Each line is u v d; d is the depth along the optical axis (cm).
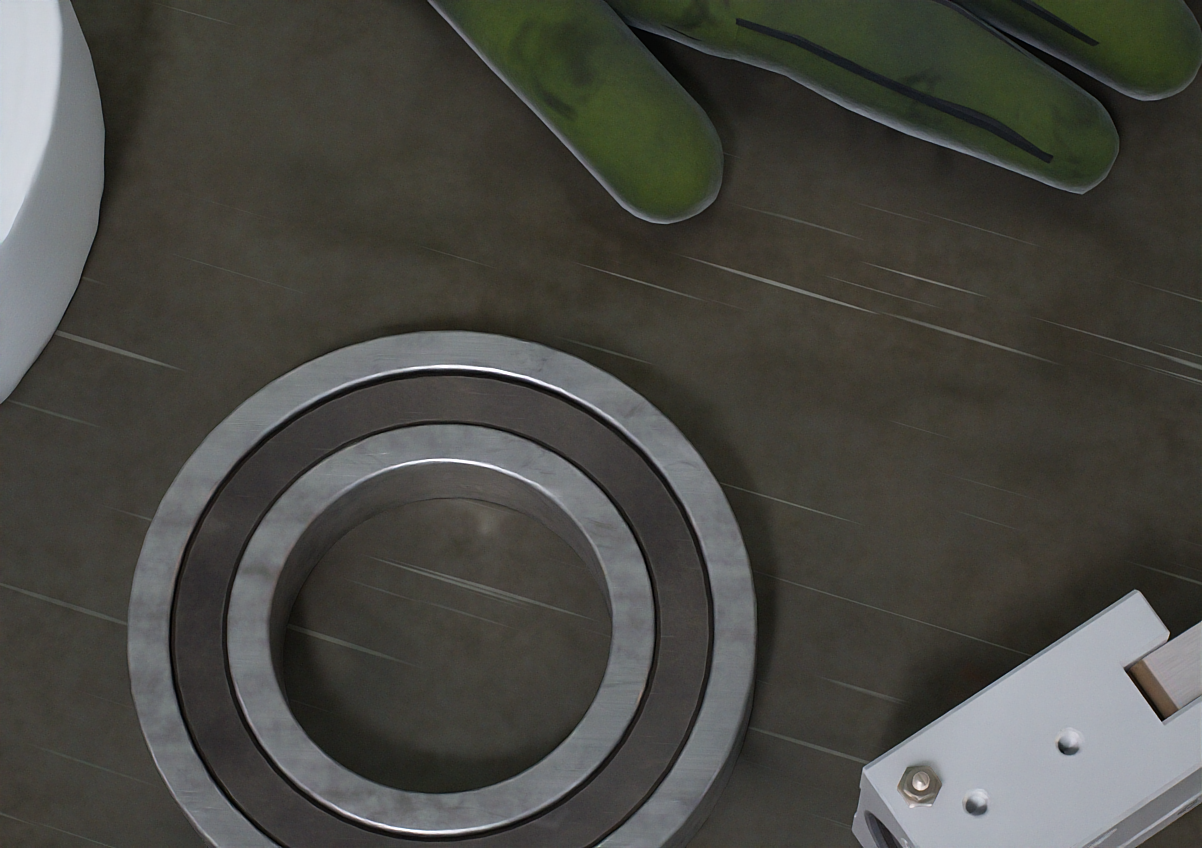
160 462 69.3
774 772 66.7
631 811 64.4
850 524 68.3
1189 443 68.6
